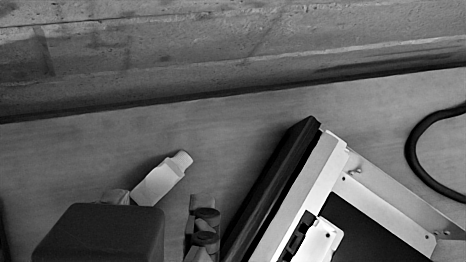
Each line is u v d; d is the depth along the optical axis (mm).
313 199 321
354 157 341
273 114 372
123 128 345
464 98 414
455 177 397
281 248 309
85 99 497
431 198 388
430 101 406
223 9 341
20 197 321
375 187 365
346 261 319
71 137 336
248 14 358
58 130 335
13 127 328
